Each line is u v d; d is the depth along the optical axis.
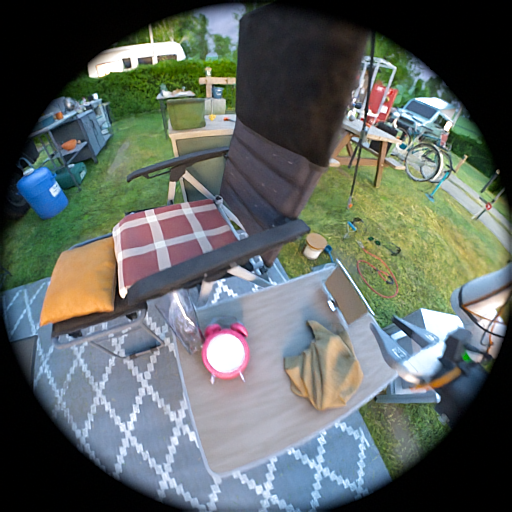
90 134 1.871
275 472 0.554
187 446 0.592
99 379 0.694
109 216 1.407
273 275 1.190
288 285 0.577
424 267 1.388
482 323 0.400
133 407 0.654
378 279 1.246
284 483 0.524
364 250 1.422
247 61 0.422
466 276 1.385
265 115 0.461
